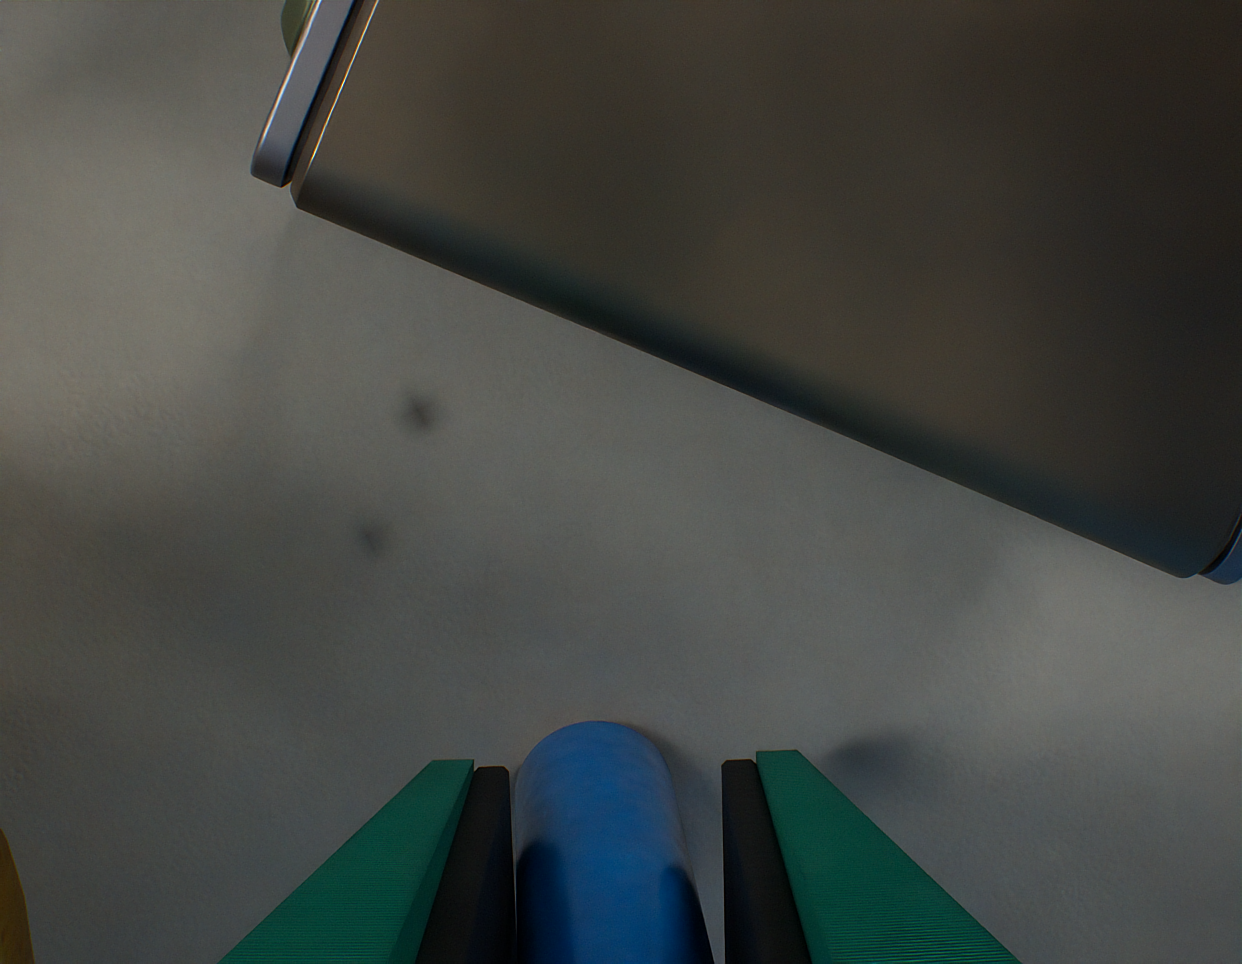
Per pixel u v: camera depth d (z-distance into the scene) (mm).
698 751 114
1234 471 82
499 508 110
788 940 72
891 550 112
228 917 115
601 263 78
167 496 108
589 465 110
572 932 85
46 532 108
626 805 99
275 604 110
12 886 76
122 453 107
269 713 112
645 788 103
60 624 109
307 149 76
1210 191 79
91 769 112
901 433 81
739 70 76
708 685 113
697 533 111
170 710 111
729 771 99
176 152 103
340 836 114
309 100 75
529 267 78
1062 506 82
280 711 112
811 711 114
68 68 102
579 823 97
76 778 112
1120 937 120
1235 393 81
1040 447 81
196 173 104
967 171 78
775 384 80
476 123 76
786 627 113
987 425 80
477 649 112
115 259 105
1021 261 79
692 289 78
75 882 113
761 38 76
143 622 110
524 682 112
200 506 108
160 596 109
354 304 106
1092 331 80
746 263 78
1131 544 83
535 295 79
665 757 114
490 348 108
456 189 76
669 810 103
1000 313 79
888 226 78
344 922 69
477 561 110
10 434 106
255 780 113
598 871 91
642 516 111
